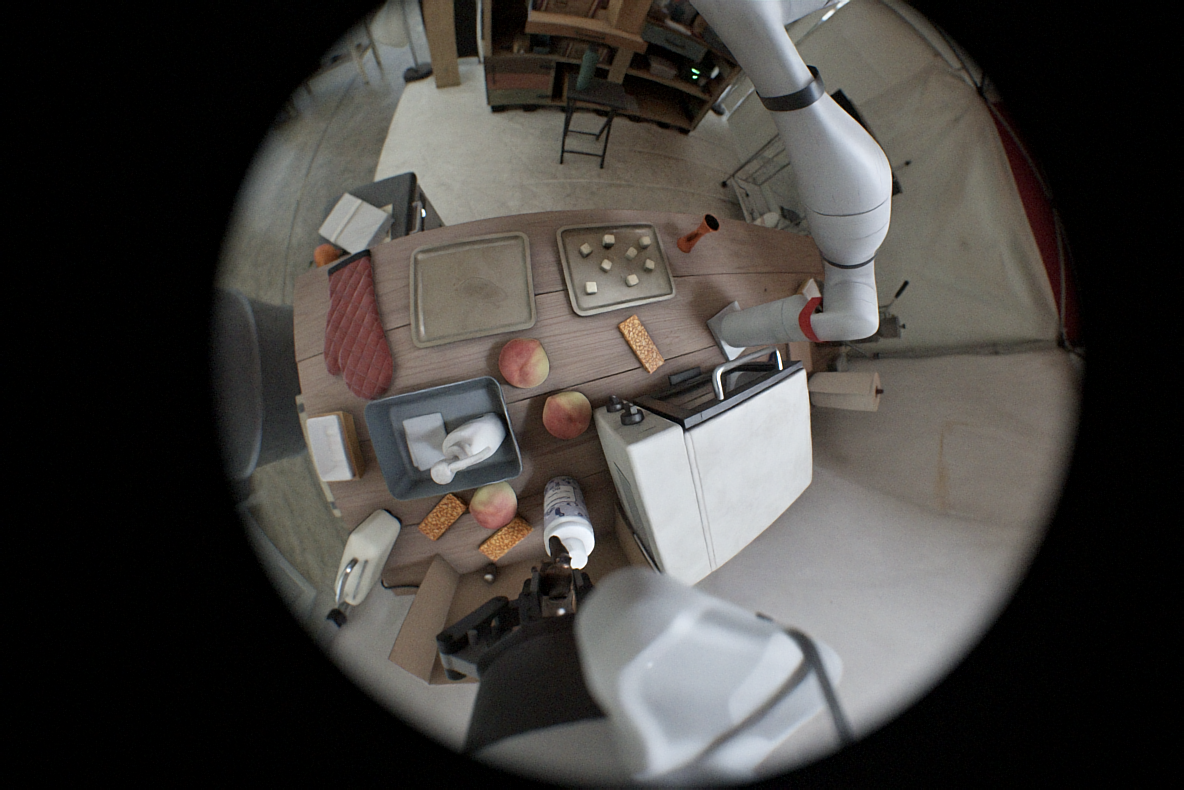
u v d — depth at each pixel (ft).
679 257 1.681
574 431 1.073
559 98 3.205
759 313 1.398
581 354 1.340
